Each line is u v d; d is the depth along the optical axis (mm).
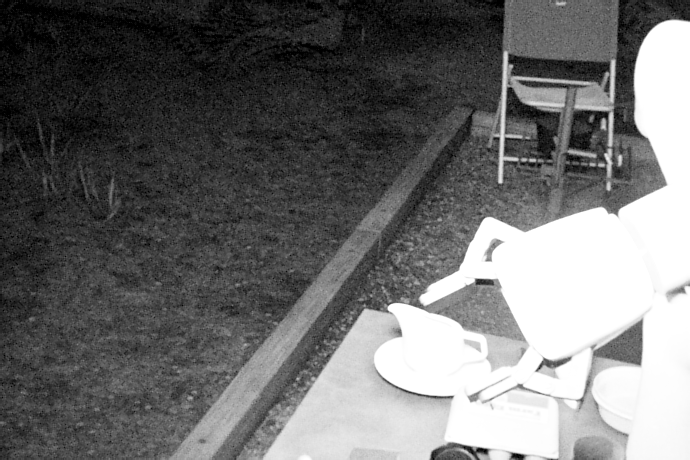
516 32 5576
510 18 5558
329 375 1881
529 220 5192
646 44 1268
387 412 1798
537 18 5600
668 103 1016
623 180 4283
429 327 1925
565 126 3931
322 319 3991
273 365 3601
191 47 6437
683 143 1010
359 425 1758
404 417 1790
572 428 1811
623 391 1896
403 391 1859
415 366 1864
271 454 1667
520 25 5584
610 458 1415
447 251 4797
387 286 4435
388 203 4888
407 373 1886
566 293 950
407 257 4704
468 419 1678
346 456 1681
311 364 3857
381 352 1918
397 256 4702
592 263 954
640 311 949
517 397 1736
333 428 1743
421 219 5076
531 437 1672
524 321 949
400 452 1704
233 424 3288
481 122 6143
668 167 1035
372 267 4581
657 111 1022
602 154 6048
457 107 6211
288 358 3677
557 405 1738
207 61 6141
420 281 4515
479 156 5898
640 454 1582
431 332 1852
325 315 4020
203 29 6681
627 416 1779
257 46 6261
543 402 1730
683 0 8326
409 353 1867
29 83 5952
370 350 1968
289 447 1687
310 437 1715
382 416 1787
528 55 5596
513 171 5748
